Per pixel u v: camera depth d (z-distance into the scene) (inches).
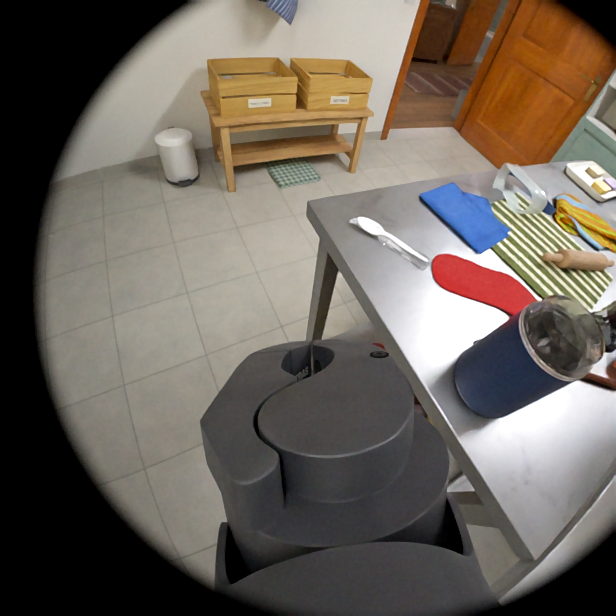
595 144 74.83
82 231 52.43
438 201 25.25
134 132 58.47
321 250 24.63
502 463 14.39
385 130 96.54
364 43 70.03
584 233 28.81
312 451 2.50
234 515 2.24
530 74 86.27
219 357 46.86
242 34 55.10
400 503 2.51
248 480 2.11
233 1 48.54
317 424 2.91
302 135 83.33
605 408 17.82
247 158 68.24
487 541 32.36
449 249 22.63
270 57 59.83
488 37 220.51
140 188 62.32
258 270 58.02
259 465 2.29
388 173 88.38
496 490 13.55
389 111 90.89
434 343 17.52
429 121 118.23
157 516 32.53
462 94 116.79
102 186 59.94
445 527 3.15
